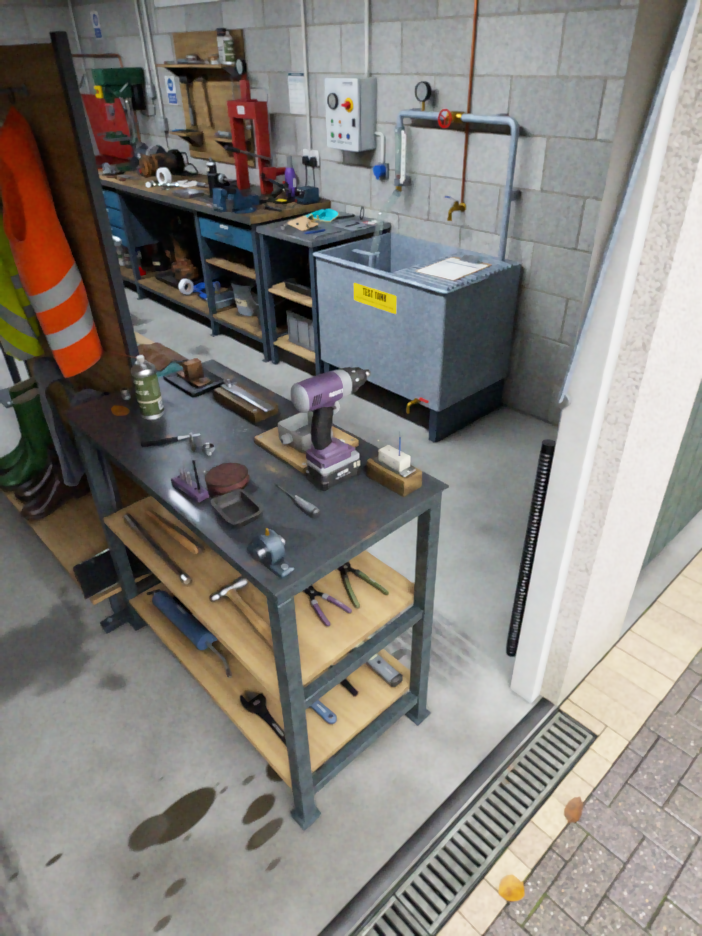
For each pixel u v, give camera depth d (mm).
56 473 2575
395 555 2521
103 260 1722
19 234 1810
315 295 3474
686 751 1805
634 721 1888
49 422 2339
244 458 1551
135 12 4660
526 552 1712
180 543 1833
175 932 1459
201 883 1544
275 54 3784
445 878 1544
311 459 1418
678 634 2163
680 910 1479
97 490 1900
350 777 1760
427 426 3367
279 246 3856
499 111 2890
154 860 1590
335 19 3360
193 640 1947
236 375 1946
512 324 3248
